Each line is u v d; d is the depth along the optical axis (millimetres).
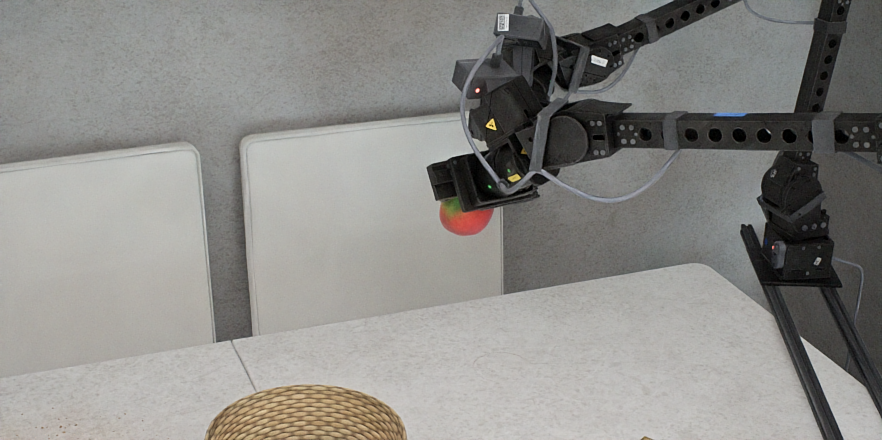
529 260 2613
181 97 2200
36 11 2051
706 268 2227
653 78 2556
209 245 2329
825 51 2011
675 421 1777
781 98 2699
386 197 2280
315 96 2295
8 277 2060
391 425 1626
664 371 1901
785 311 2042
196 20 2158
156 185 2125
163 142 2219
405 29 2311
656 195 2672
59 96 2119
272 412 1675
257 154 2178
